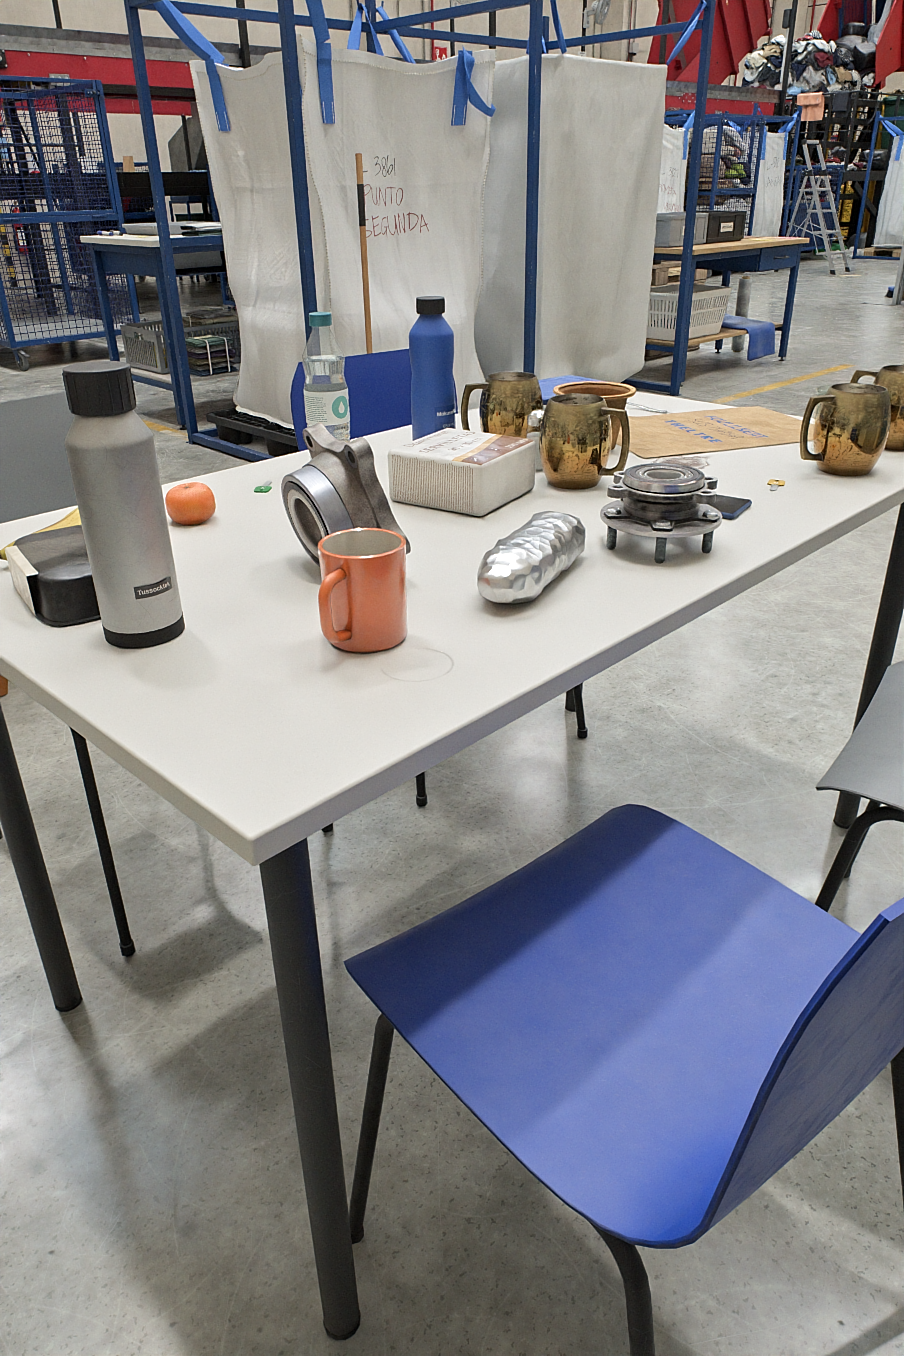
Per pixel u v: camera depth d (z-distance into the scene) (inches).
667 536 40.79
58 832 73.27
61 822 74.41
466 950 36.89
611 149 179.56
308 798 26.27
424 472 48.38
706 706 88.94
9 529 47.49
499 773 79.50
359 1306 41.99
